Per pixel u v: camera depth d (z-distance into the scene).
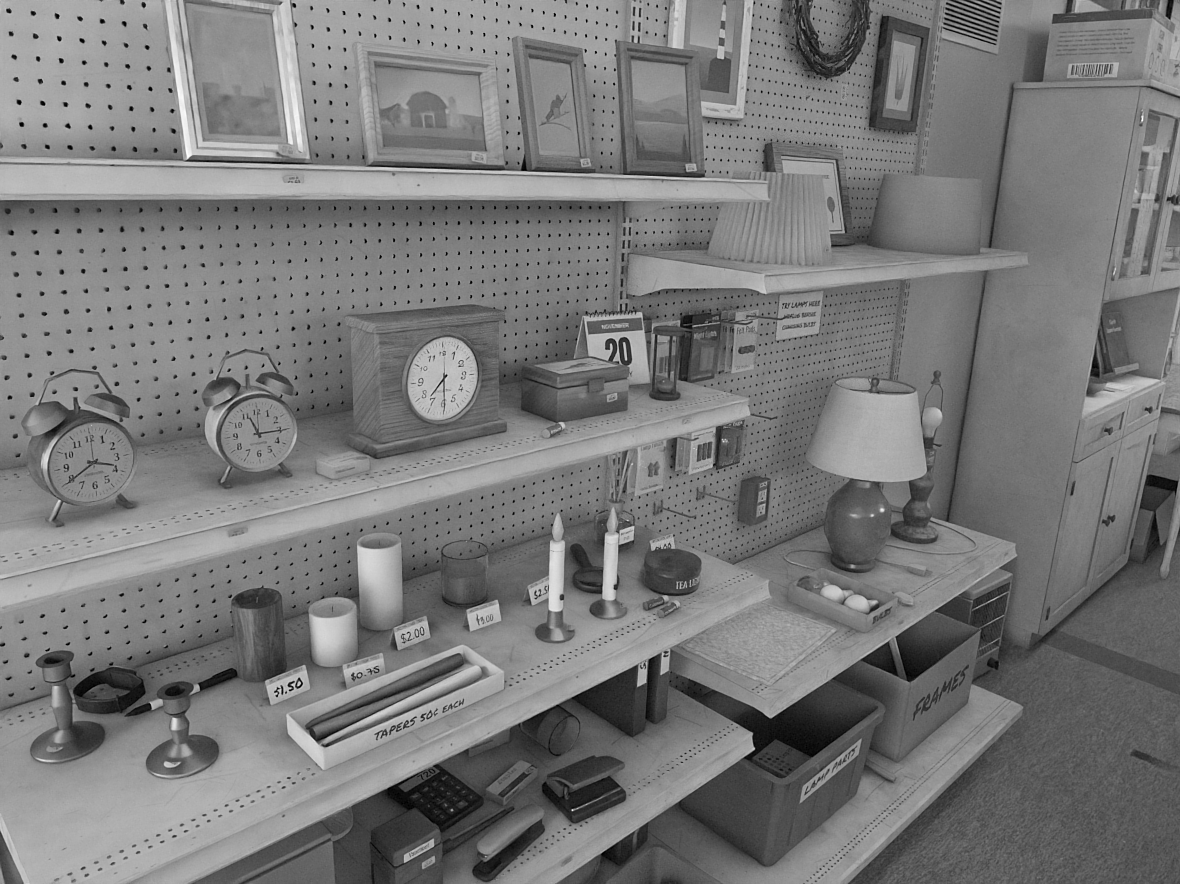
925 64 2.443
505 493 1.719
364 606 1.406
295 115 1.070
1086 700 2.908
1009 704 2.580
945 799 2.415
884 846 2.040
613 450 1.379
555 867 1.396
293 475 1.127
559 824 1.472
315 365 1.383
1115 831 2.308
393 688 1.228
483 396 1.310
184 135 0.983
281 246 1.303
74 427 0.925
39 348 1.113
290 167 0.935
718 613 1.552
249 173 0.908
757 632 1.960
